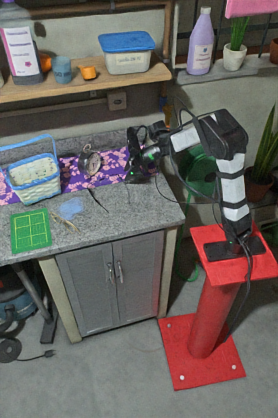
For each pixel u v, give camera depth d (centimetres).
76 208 122.7
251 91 153.0
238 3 85.3
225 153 86.7
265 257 108.1
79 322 155.6
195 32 128.4
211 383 160.7
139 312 167.6
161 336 177.3
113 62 103.1
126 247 124.5
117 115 141.2
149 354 170.8
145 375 164.0
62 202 124.9
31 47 94.2
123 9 112.7
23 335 177.1
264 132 155.2
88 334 167.8
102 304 150.5
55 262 120.7
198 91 144.6
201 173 161.4
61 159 141.9
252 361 168.9
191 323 181.0
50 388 159.6
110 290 143.0
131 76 106.4
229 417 152.0
